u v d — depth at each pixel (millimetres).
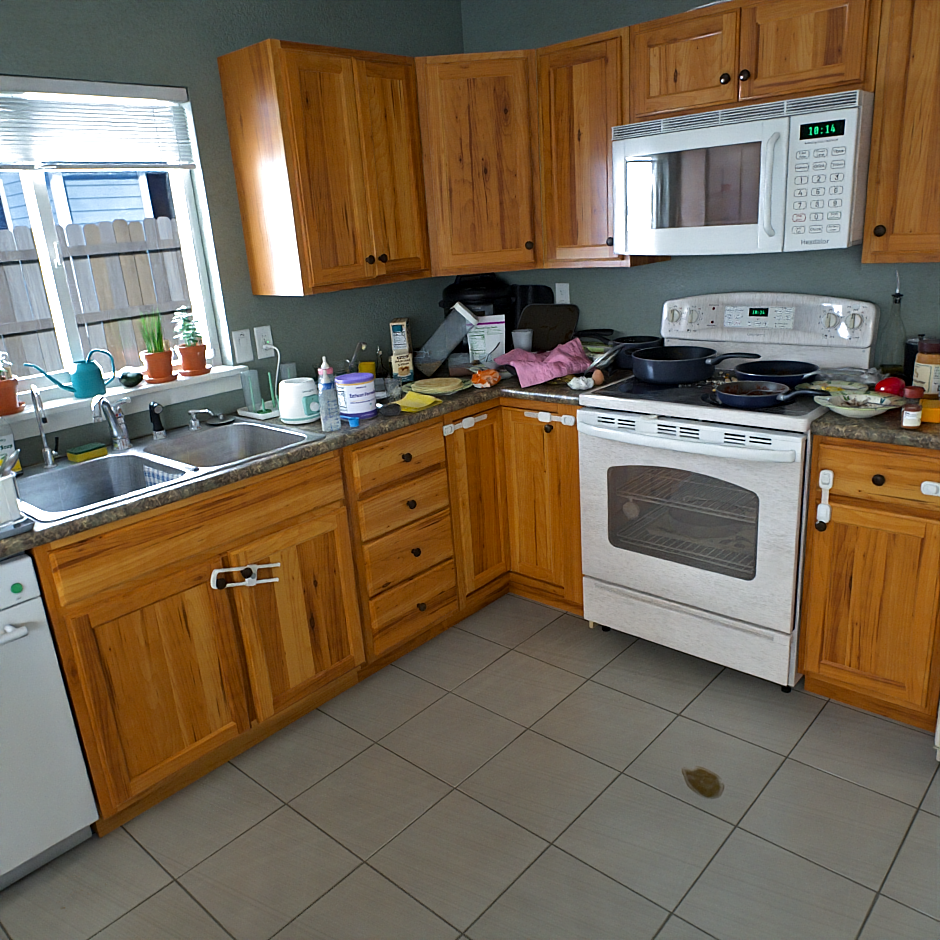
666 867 1890
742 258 2813
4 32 2118
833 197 2172
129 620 1986
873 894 1777
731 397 2322
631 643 2868
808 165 2187
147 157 2466
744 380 2576
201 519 2085
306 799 2203
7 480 1743
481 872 1915
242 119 2563
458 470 2849
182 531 2050
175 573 2061
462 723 2484
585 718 2465
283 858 2002
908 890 1780
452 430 2772
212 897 1900
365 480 2494
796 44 2227
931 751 2210
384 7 3028
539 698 2583
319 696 2620
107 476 2351
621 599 2759
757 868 1868
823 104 2123
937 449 1986
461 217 2947
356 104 2620
